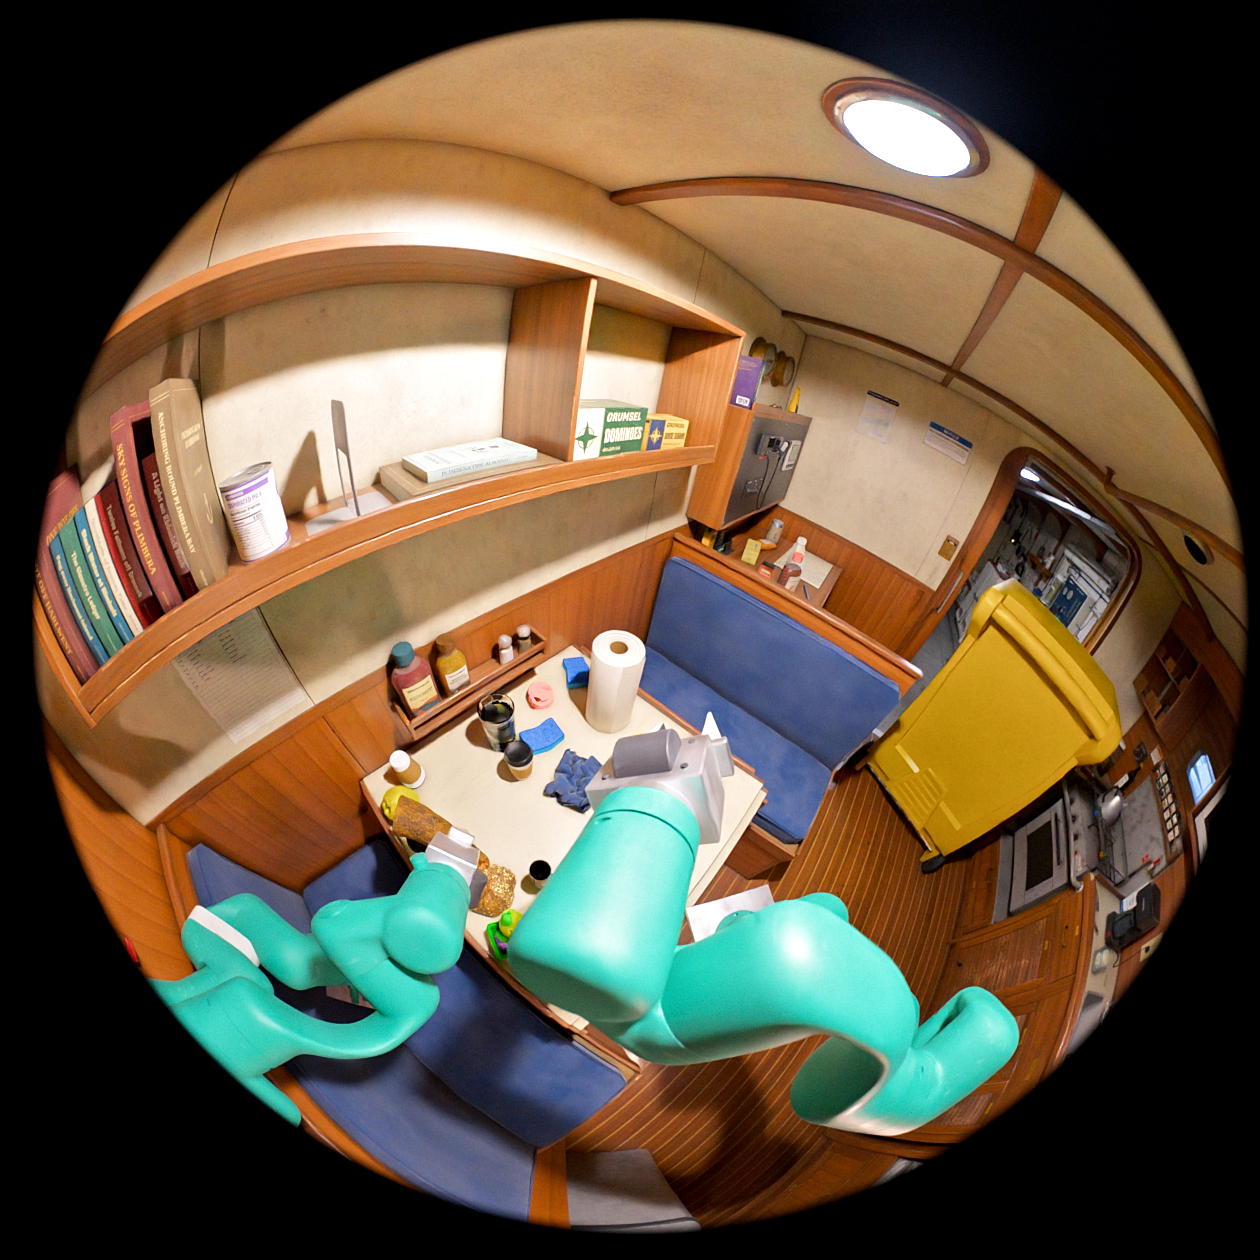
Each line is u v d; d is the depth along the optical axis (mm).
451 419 484
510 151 186
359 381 329
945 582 1388
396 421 412
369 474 423
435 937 191
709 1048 85
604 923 114
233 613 209
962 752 1147
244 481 202
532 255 252
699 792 229
